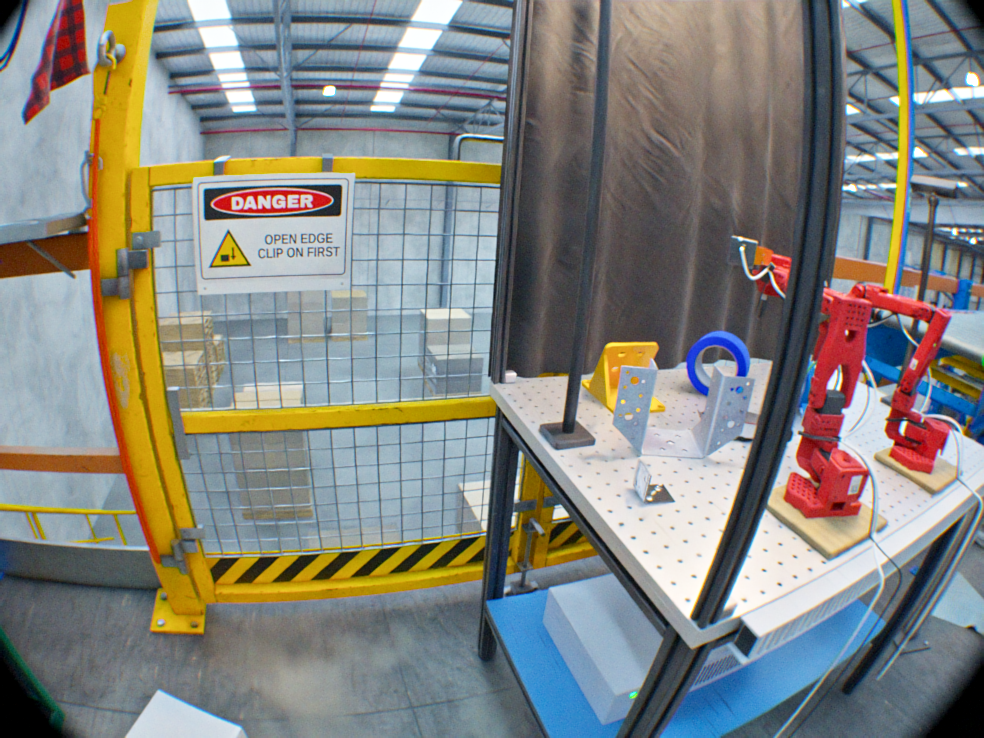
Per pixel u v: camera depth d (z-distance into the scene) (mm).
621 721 708
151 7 679
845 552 450
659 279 968
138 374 863
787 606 388
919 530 470
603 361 835
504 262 832
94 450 894
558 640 885
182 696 808
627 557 487
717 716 693
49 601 907
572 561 1395
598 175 603
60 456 844
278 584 1137
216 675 901
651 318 993
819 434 552
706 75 882
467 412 1130
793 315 300
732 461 664
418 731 868
